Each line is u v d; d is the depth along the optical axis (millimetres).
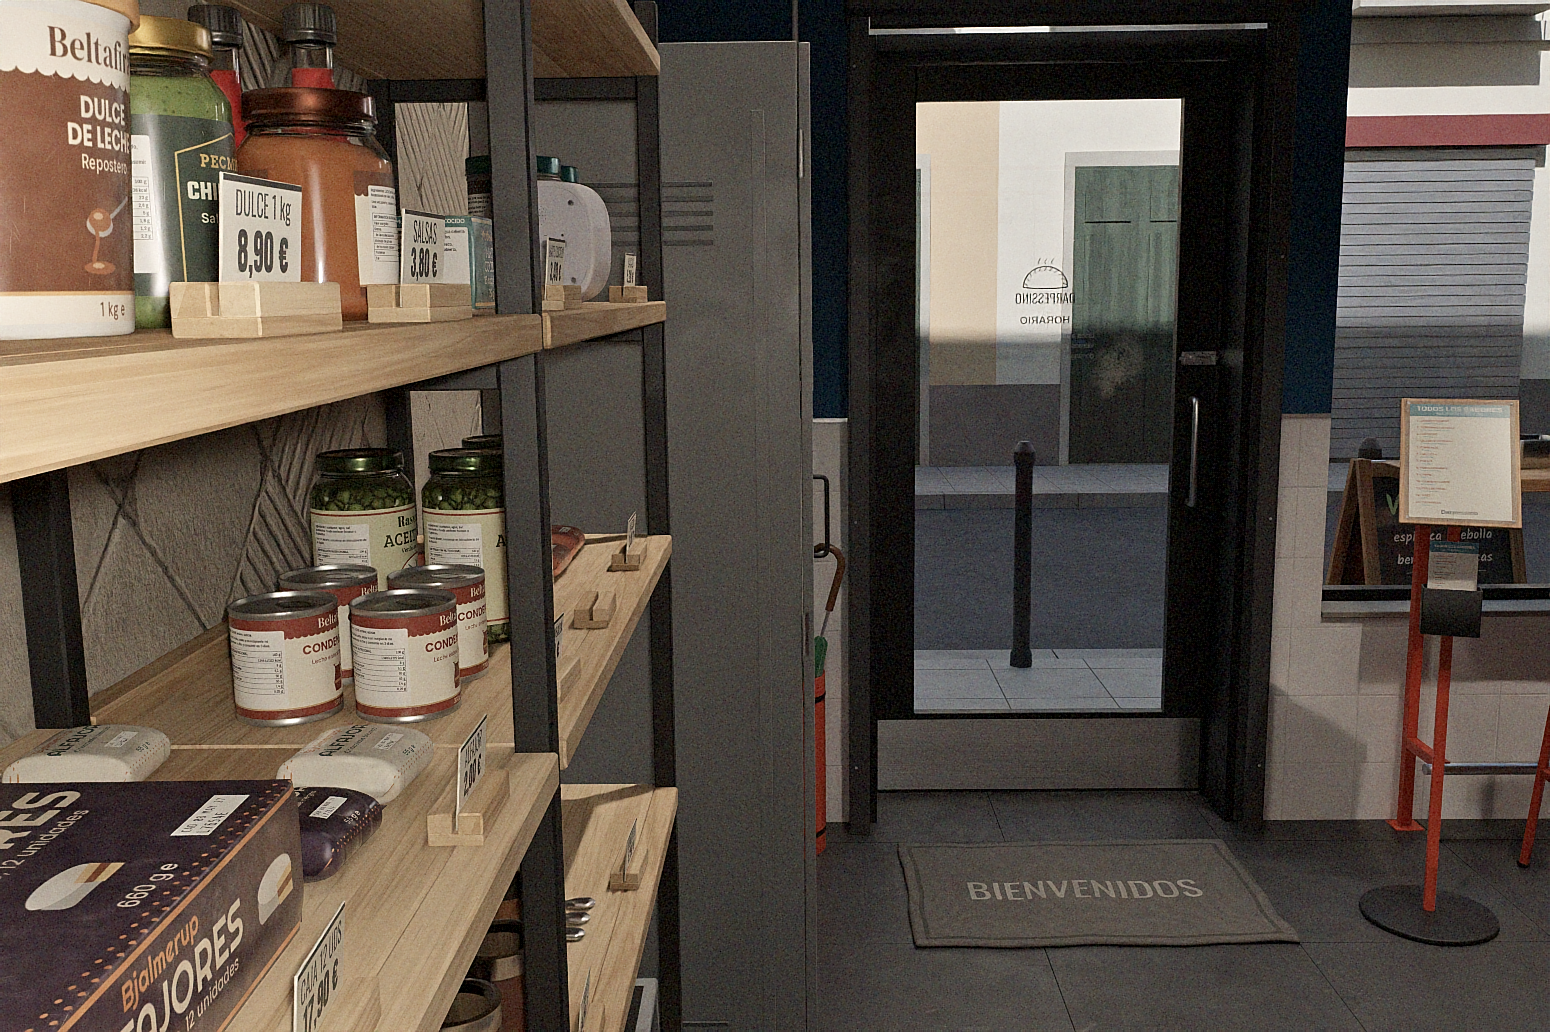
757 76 2064
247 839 577
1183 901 3431
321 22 758
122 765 799
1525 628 3860
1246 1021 2882
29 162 441
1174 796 4150
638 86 1581
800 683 2213
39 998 440
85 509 962
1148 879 3559
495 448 1190
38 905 507
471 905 665
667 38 3644
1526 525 9267
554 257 1032
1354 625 3866
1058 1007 2946
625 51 1416
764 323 2120
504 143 826
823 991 3025
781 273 2110
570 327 946
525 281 839
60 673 883
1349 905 3412
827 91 3659
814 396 3788
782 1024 2307
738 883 2269
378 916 654
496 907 704
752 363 2133
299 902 639
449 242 1042
